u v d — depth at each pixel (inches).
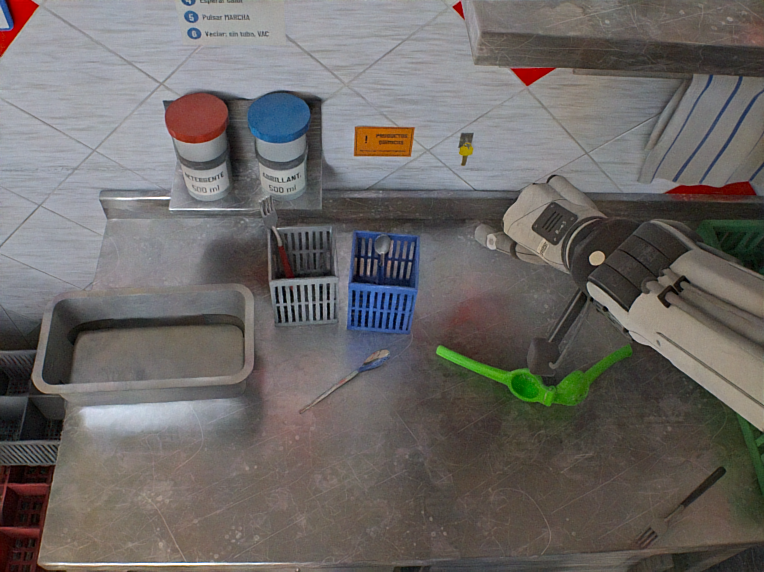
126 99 42.50
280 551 38.42
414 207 50.89
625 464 42.12
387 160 47.99
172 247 49.52
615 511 40.48
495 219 52.33
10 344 67.24
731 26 26.84
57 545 37.89
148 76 41.14
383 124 45.18
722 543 39.63
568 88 43.07
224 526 39.02
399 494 40.53
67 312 43.00
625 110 44.71
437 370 45.12
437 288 48.64
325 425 42.69
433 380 44.71
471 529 39.58
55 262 56.29
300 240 50.38
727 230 48.42
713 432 43.52
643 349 46.69
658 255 19.62
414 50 40.36
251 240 50.18
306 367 44.80
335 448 41.90
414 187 50.41
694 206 51.76
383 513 39.87
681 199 51.28
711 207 51.92
